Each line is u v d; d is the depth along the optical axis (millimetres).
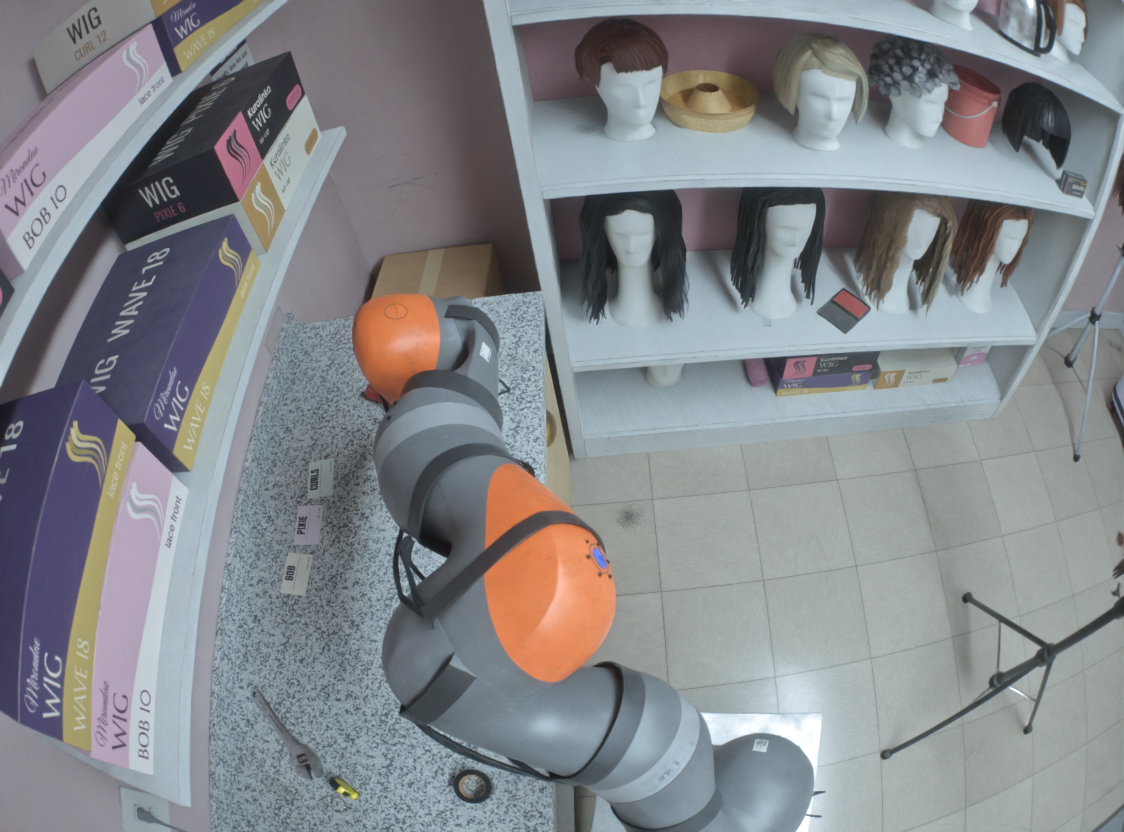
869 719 1508
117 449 485
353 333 731
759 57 1323
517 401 1233
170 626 511
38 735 426
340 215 1733
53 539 371
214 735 858
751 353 1674
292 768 872
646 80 1134
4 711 259
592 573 476
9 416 434
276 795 841
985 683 1474
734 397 2032
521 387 1250
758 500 1946
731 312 1758
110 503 464
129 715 416
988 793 1255
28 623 312
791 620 1721
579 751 504
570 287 1874
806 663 1641
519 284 2078
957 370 1987
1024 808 1167
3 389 508
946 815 1260
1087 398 1700
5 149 337
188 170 660
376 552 1090
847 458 1983
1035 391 2014
